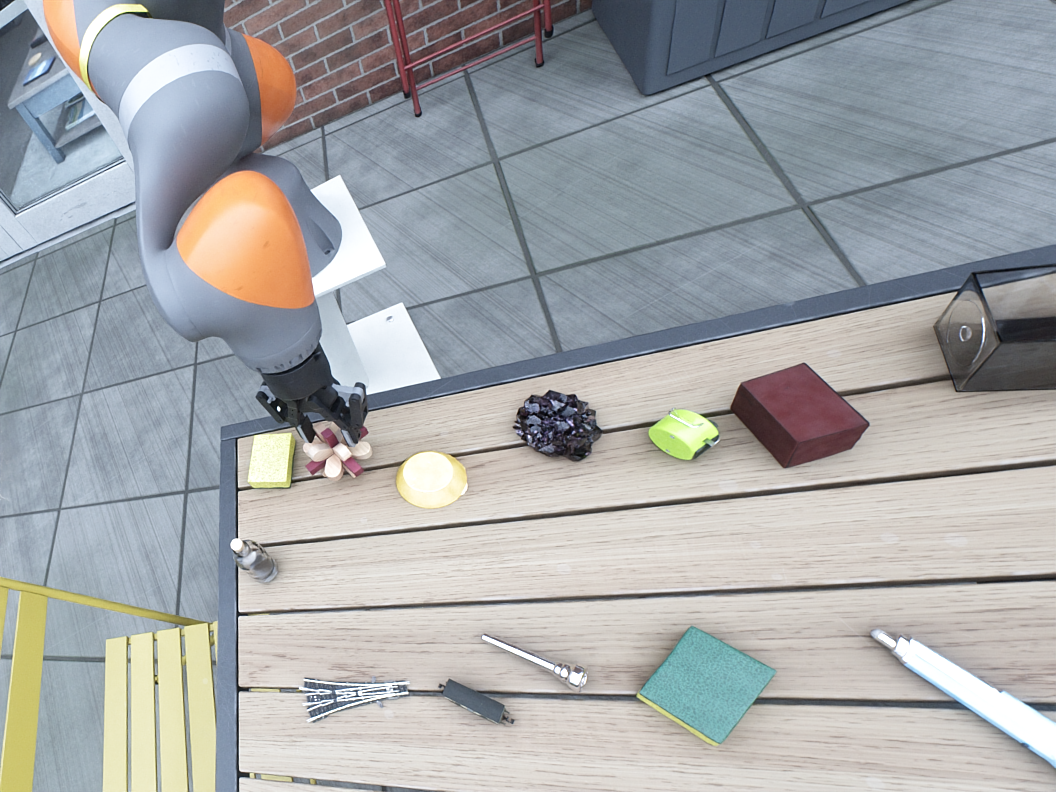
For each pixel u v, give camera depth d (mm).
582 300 1473
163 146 588
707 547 564
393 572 704
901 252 1180
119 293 2565
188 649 1080
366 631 687
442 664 631
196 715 1012
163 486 1890
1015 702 419
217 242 529
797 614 510
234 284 540
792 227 1304
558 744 550
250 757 686
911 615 476
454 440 744
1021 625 446
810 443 530
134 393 2186
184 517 1788
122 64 611
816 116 1396
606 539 610
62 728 1647
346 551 747
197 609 1611
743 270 1314
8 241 3188
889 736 453
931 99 1286
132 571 1788
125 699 1097
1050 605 443
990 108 1221
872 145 1303
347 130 2294
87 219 2992
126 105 615
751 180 1401
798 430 532
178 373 2114
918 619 473
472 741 585
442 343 1619
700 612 544
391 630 673
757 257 1312
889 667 469
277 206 519
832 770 459
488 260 1672
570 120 1762
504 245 1669
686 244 1407
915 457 520
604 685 554
